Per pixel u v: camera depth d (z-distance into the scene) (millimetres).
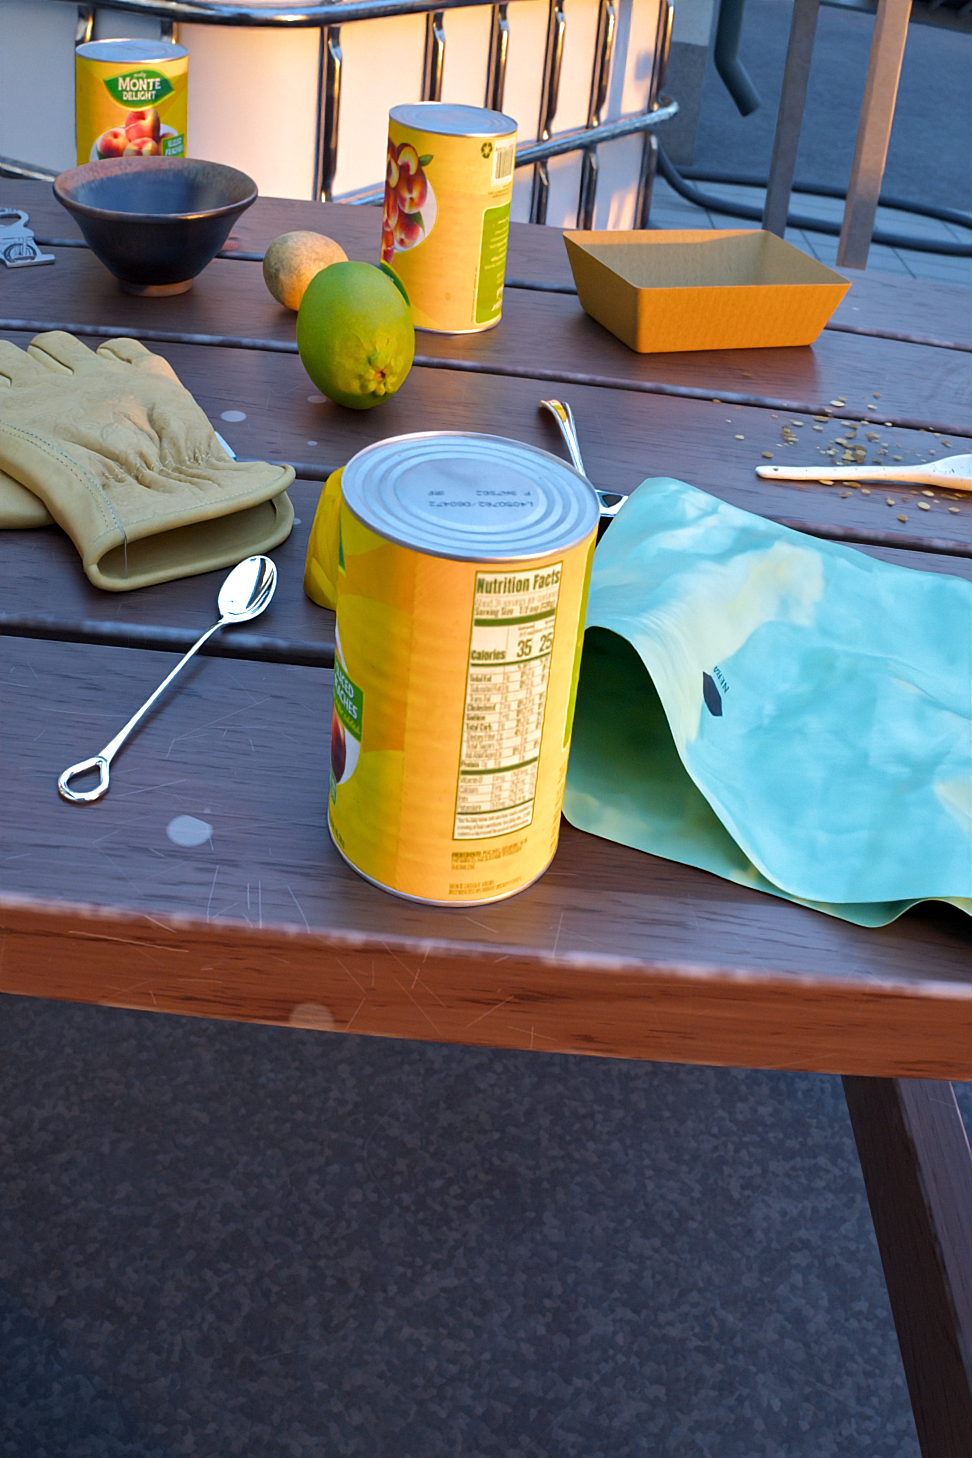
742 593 561
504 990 426
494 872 431
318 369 692
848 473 714
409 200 789
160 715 494
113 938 419
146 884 425
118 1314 1144
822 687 538
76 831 440
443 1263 1225
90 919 416
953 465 734
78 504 570
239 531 601
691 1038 434
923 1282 785
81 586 557
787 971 426
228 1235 1222
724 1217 1294
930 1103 858
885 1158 873
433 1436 1092
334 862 443
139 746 479
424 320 816
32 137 1744
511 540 390
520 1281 1219
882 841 461
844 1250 1274
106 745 471
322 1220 1247
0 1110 1296
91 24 1609
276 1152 1301
